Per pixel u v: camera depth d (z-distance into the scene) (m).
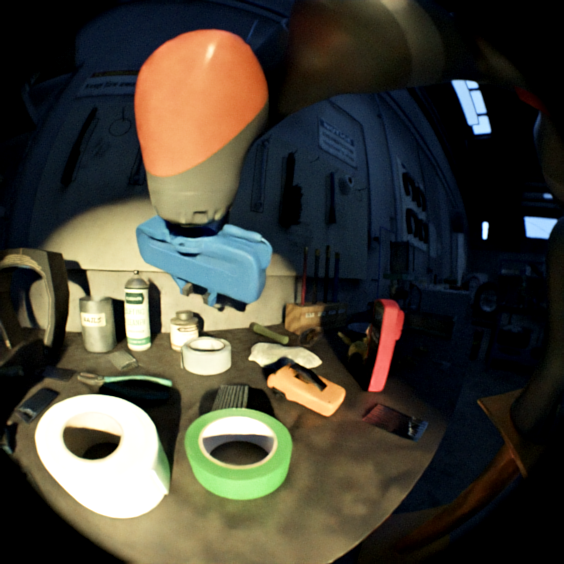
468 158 5.987
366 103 1.265
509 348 1.324
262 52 0.538
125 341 0.451
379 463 0.151
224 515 0.087
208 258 0.234
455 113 3.873
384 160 1.373
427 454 0.138
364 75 0.087
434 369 0.373
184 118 0.107
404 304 0.896
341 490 0.121
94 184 0.406
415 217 1.647
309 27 0.061
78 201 0.382
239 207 0.697
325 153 0.974
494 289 3.115
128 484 0.063
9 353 0.122
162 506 0.076
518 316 3.589
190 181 0.152
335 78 0.108
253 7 0.516
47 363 0.202
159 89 0.086
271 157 0.749
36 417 0.073
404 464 0.137
